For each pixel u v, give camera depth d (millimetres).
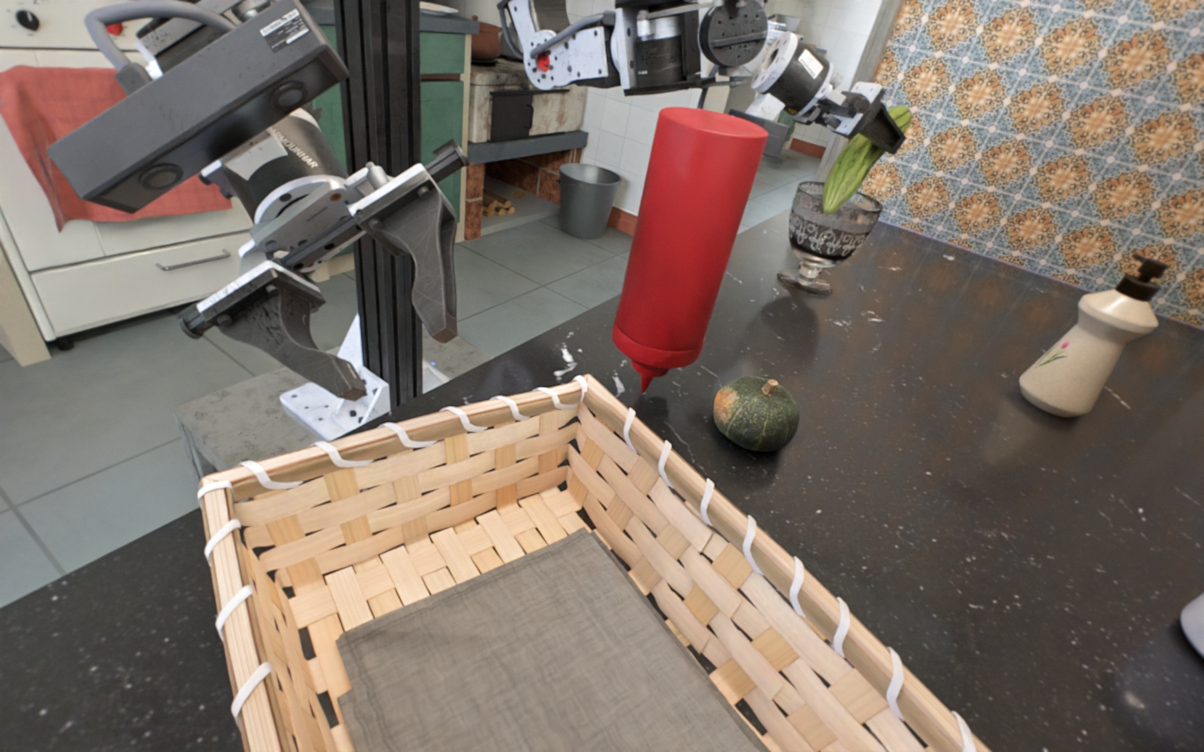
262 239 291
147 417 1426
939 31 1017
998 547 452
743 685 313
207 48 242
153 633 293
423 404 474
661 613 353
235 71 244
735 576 315
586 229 2844
